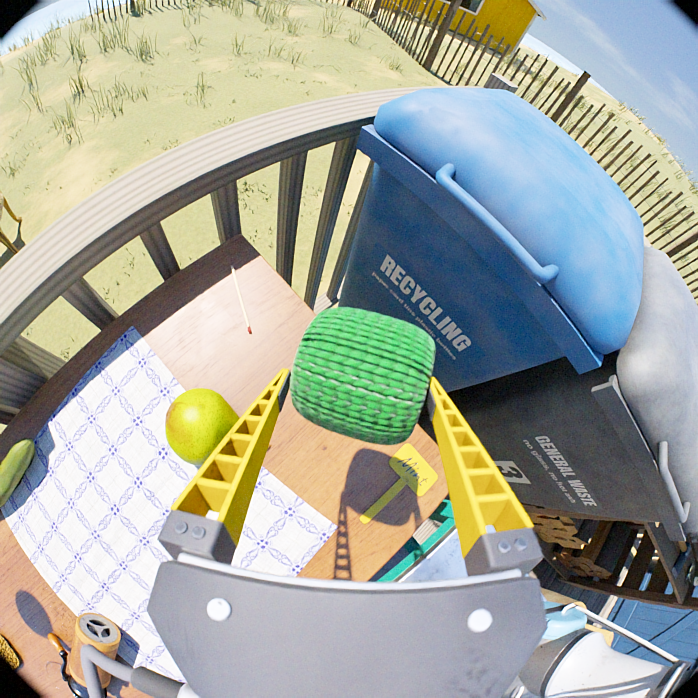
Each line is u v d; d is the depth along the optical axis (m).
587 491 0.504
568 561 1.028
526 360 0.460
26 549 0.170
